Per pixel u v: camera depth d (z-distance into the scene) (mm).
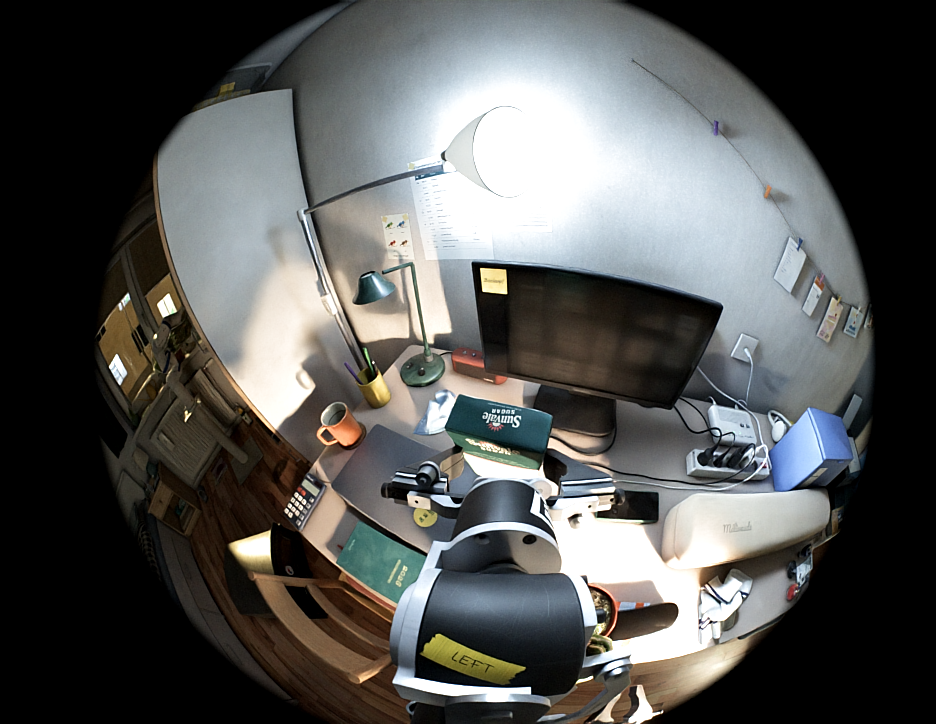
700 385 569
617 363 465
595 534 378
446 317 794
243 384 557
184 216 192
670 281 447
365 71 252
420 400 690
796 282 218
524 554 88
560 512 137
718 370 509
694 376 563
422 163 466
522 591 53
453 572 66
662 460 465
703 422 509
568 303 425
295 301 717
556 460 211
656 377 442
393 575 333
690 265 397
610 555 337
